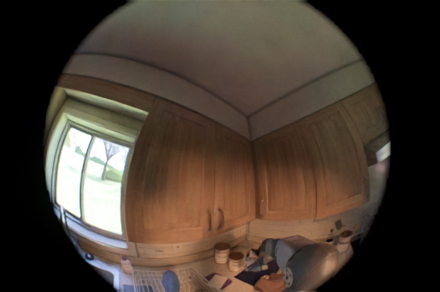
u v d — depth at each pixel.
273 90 0.691
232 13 0.160
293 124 0.636
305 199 0.431
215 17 0.195
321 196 0.339
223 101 0.861
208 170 0.543
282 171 0.638
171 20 0.172
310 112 0.505
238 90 0.747
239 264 0.370
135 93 0.373
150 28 0.175
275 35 0.247
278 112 0.756
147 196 0.310
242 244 0.768
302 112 0.564
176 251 0.445
